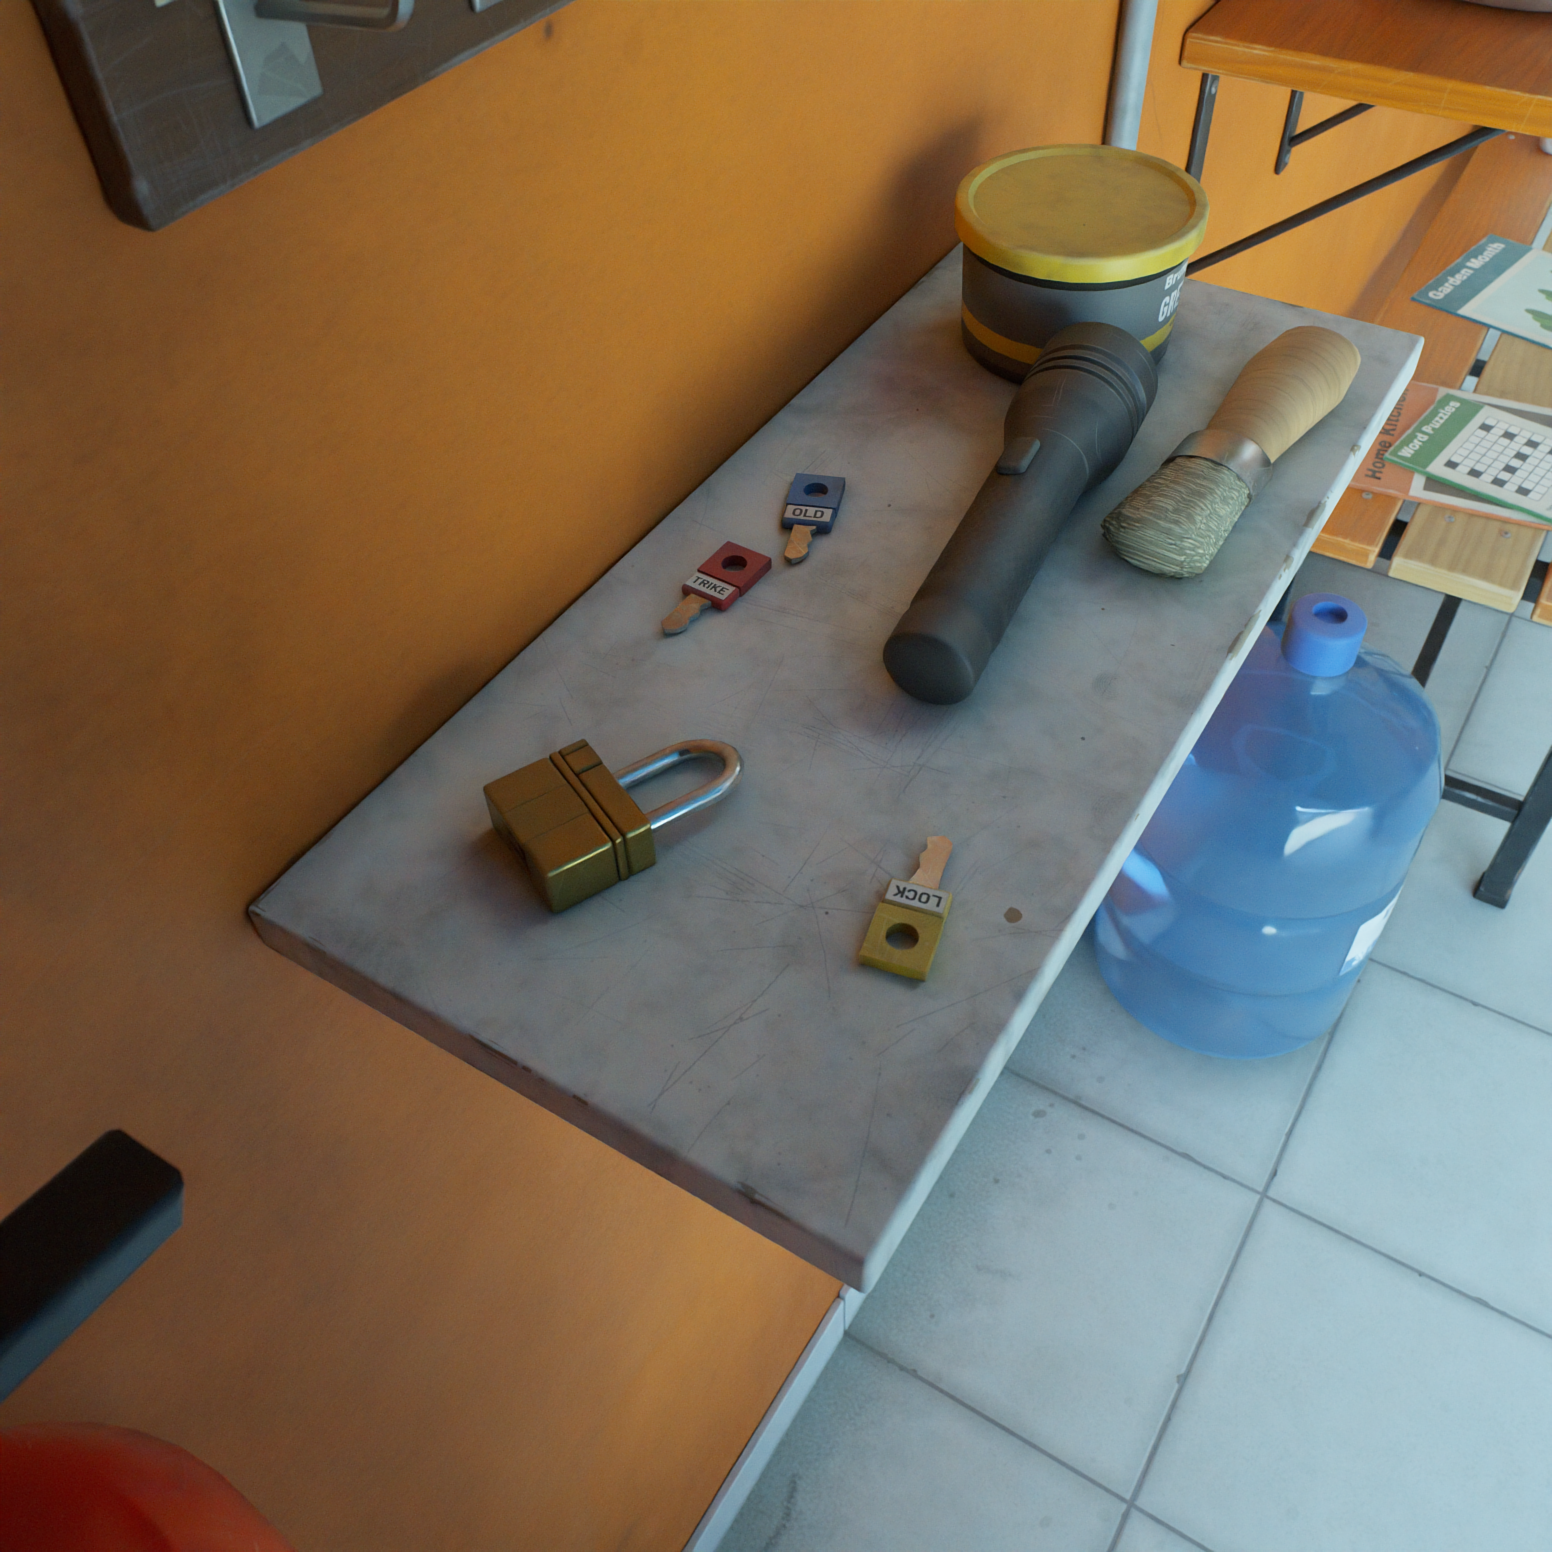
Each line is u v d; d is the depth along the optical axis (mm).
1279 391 516
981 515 458
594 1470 857
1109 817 411
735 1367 1046
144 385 312
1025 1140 1419
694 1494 1083
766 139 482
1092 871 398
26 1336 233
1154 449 531
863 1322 1303
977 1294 1316
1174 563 470
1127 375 495
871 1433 1237
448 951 388
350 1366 554
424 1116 531
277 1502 545
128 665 336
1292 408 513
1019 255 518
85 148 280
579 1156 665
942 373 570
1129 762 425
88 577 318
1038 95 660
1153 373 508
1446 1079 1447
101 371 302
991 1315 1303
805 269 537
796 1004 372
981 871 400
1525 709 1790
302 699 391
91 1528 275
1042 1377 1264
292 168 323
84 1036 369
